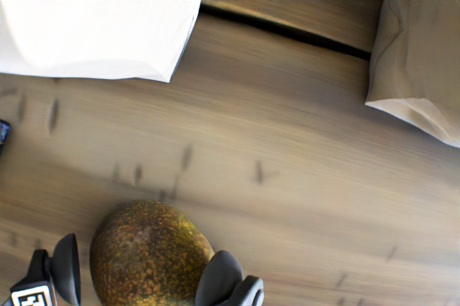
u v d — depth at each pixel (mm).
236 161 244
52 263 175
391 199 256
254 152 244
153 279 175
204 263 195
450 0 141
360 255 262
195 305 165
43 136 234
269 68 235
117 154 239
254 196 249
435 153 252
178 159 241
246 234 254
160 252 180
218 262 173
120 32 75
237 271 179
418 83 177
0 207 240
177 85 233
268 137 243
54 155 236
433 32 157
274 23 236
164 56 173
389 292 271
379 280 268
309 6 229
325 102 241
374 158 250
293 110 241
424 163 253
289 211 253
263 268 259
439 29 151
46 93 229
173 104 235
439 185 257
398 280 269
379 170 252
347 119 244
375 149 249
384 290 270
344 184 252
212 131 240
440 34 151
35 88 227
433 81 160
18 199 240
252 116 240
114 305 178
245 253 256
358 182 252
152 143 239
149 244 180
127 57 107
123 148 238
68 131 234
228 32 229
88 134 235
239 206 250
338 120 244
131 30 84
